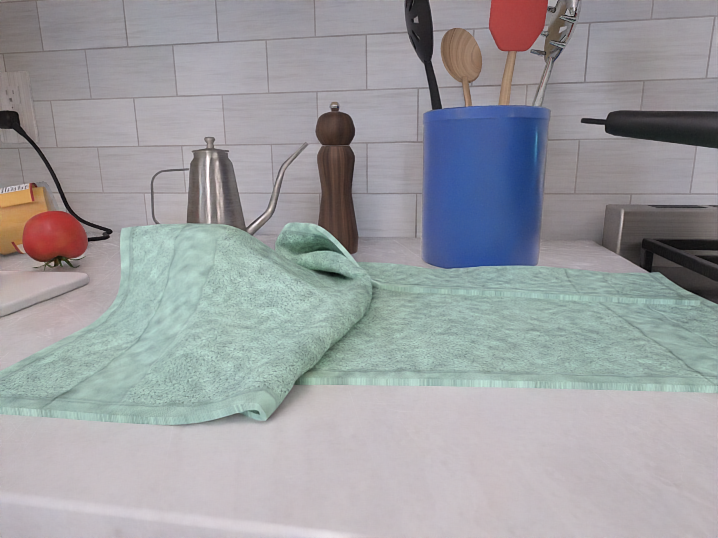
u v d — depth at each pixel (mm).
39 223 520
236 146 769
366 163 741
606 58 656
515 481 187
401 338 323
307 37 714
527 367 277
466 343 314
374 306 393
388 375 269
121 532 175
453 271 490
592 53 657
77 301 430
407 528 164
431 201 540
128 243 403
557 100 677
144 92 774
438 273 482
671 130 347
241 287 352
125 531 175
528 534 160
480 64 625
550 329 337
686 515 168
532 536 160
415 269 490
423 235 568
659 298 393
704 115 336
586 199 700
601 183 692
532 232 524
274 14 715
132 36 757
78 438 218
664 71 648
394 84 709
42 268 564
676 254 520
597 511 170
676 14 632
